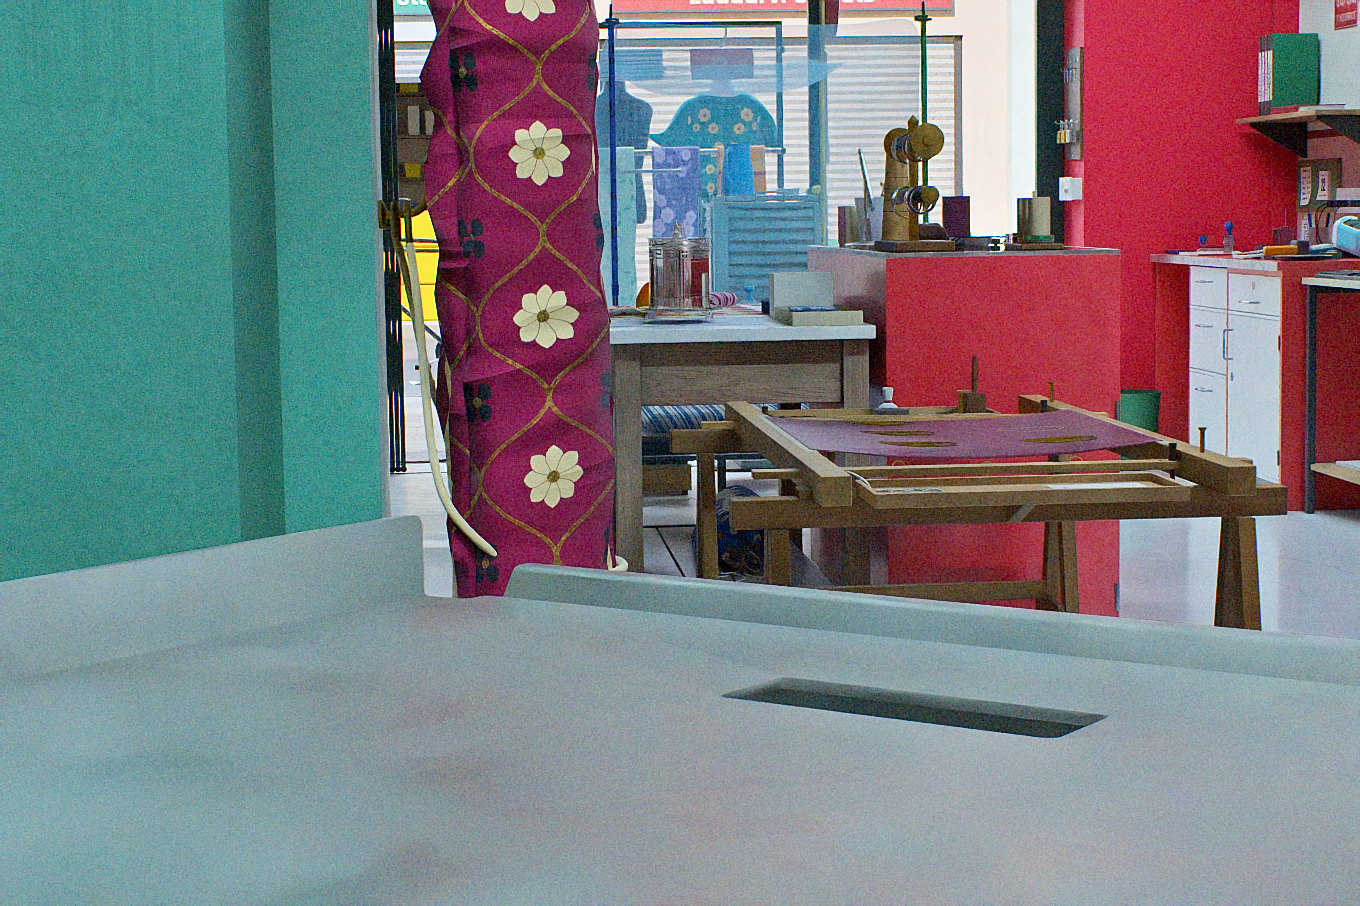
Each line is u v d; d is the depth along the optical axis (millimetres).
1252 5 9029
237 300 1032
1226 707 440
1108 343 5072
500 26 1239
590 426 1286
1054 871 334
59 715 450
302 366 1246
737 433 4680
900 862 340
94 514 1017
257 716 446
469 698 459
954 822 361
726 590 549
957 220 6076
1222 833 353
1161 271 9054
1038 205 5128
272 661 500
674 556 5686
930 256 5023
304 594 551
